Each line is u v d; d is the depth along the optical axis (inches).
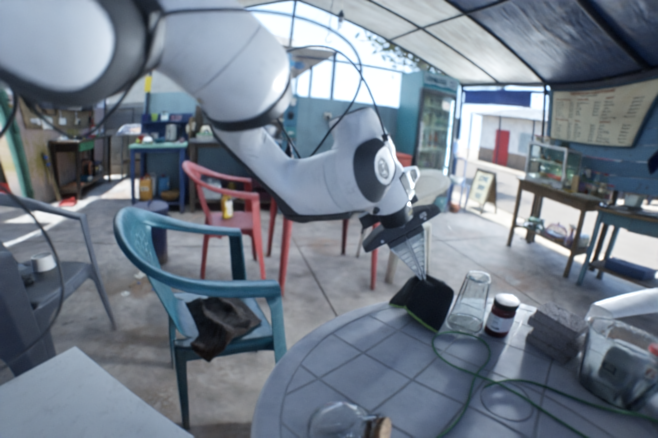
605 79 96.87
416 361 20.97
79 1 6.05
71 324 53.31
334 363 20.59
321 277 95.51
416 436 13.91
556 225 112.93
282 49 12.62
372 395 17.55
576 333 18.04
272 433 13.85
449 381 18.54
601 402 15.97
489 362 20.13
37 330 34.93
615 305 31.01
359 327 25.17
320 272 98.75
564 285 92.18
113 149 213.05
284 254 80.28
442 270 105.64
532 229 121.32
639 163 88.92
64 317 54.95
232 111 12.64
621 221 79.00
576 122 109.93
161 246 89.05
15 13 5.60
